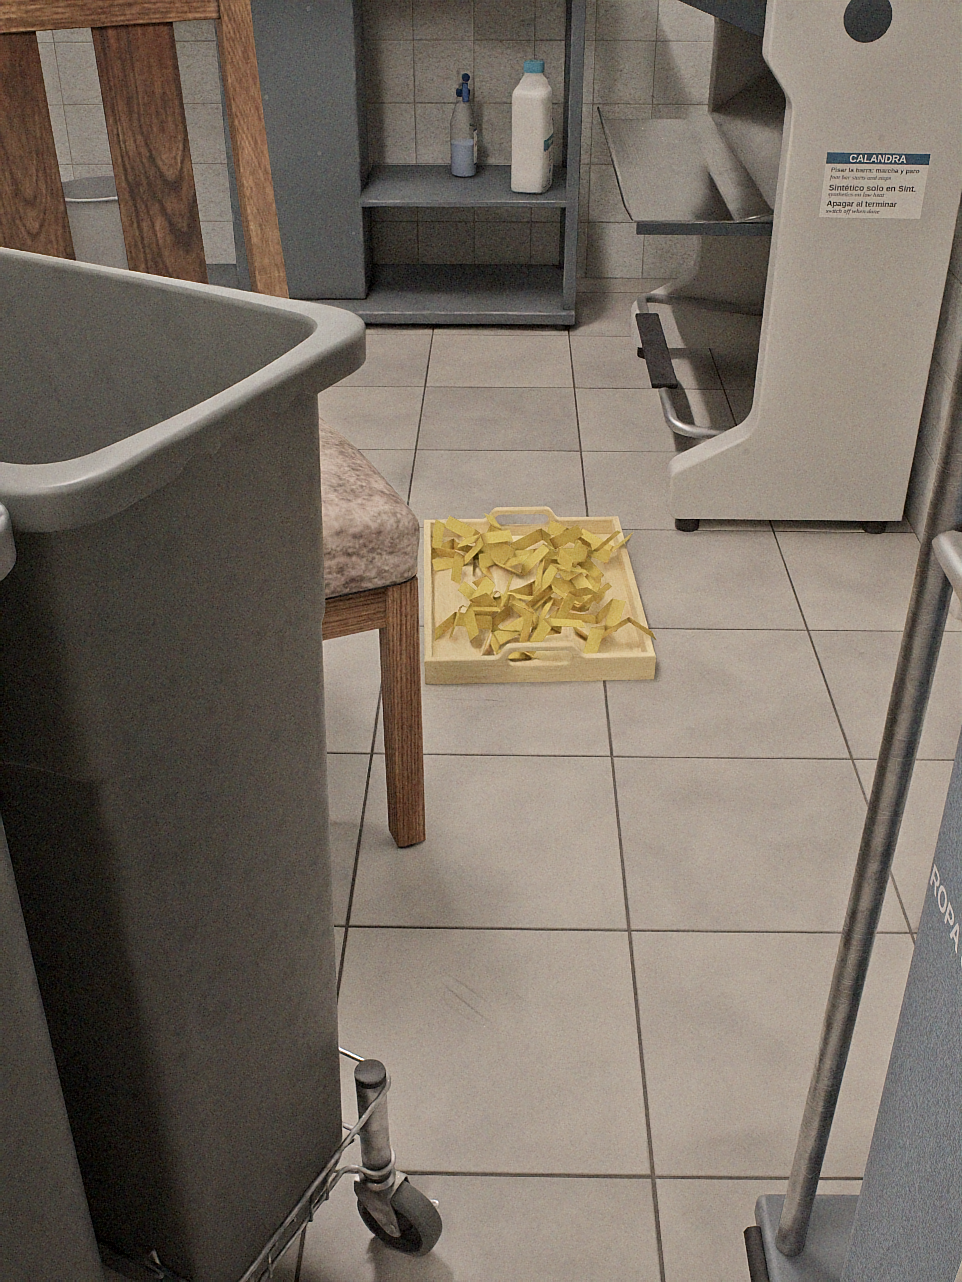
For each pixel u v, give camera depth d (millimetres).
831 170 2045
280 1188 1051
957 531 703
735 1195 1272
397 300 3329
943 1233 750
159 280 844
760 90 2697
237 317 817
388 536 1439
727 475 2331
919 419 2266
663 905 1606
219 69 3041
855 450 2299
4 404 967
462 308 3277
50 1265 789
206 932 841
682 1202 1266
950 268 2212
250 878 865
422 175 3335
